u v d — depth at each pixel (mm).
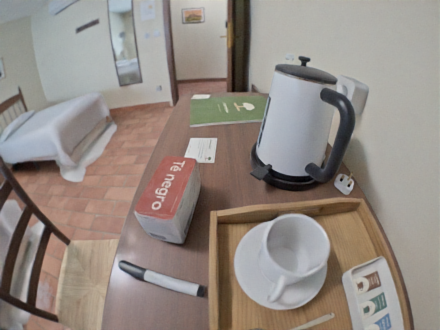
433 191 146
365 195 341
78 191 1308
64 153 1226
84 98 1629
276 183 344
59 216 1077
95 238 987
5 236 487
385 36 192
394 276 153
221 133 512
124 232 272
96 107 1785
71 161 1299
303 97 247
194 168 293
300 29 560
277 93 277
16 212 666
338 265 212
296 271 206
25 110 1671
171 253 250
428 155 159
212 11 2701
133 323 159
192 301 195
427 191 160
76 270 439
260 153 364
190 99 740
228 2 1154
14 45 906
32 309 178
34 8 801
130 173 1498
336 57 393
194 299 197
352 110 192
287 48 735
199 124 543
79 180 1411
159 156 434
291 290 186
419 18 82
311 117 260
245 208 267
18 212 694
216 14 2750
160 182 263
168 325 165
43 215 400
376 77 263
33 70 1635
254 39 1412
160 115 2412
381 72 243
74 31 1560
